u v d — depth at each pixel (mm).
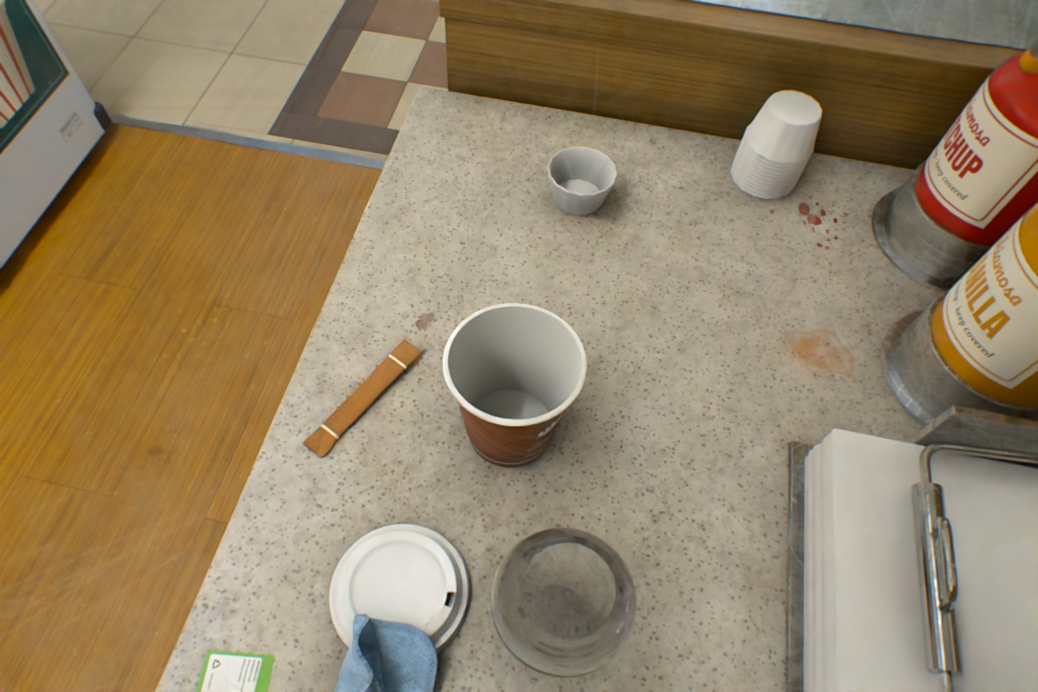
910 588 379
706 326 520
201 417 1455
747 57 562
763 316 526
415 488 450
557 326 412
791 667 396
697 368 501
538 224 567
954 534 396
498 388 481
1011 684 356
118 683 1195
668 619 412
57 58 1609
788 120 530
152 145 1859
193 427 1443
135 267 1650
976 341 429
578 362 402
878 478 412
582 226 567
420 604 402
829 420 483
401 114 1944
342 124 1918
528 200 580
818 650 382
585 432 473
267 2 2197
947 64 532
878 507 402
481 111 635
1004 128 449
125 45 2070
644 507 447
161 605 1262
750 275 546
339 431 464
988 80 466
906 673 356
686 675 397
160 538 1324
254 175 1811
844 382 498
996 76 458
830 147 617
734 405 487
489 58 615
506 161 603
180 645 398
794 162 553
